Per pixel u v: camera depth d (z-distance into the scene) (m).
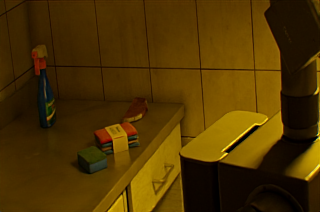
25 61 3.124
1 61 2.977
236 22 2.808
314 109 1.346
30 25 3.144
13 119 3.031
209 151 1.428
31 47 3.160
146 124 2.836
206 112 2.939
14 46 3.053
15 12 3.054
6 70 3.008
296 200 1.259
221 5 2.814
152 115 2.901
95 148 2.618
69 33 3.083
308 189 1.248
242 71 2.844
